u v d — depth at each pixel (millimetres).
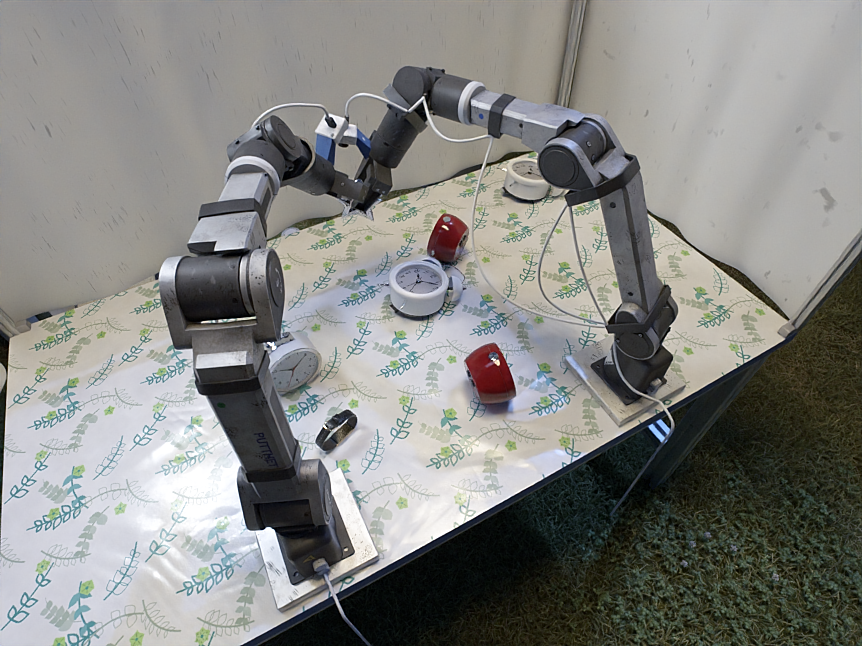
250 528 566
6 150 769
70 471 770
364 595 1297
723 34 832
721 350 878
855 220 760
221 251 428
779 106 796
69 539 702
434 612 1234
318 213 1153
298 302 989
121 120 836
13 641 619
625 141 1133
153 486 751
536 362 876
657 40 960
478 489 732
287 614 633
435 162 1195
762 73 802
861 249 737
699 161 983
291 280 1030
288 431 518
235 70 859
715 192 962
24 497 744
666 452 1305
